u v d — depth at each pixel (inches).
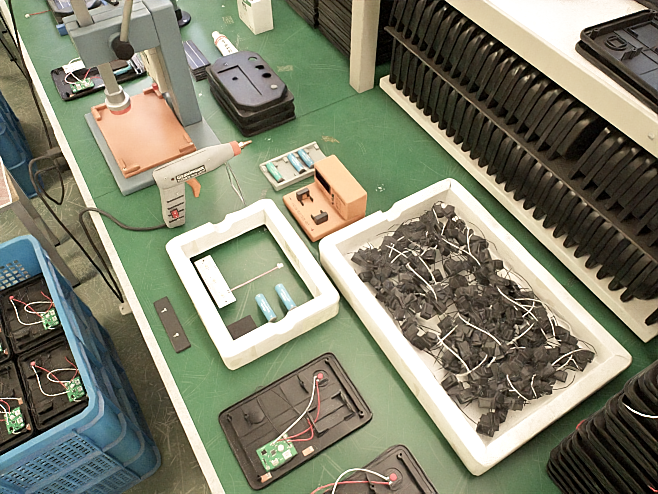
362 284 31.26
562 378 28.57
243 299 33.05
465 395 27.76
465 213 35.45
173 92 38.70
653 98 22.84
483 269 32.18
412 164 39.94
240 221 34.56
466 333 29.50
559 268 34.47
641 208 27.83
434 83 38.85
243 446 27.31
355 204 34.77
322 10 47.95
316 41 49.21
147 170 38.75
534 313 30.93
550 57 25.40
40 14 51.81
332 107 43.74
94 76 45.81
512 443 25.90
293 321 30.04
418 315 31.70
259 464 27.20
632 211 28.40
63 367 44.70
